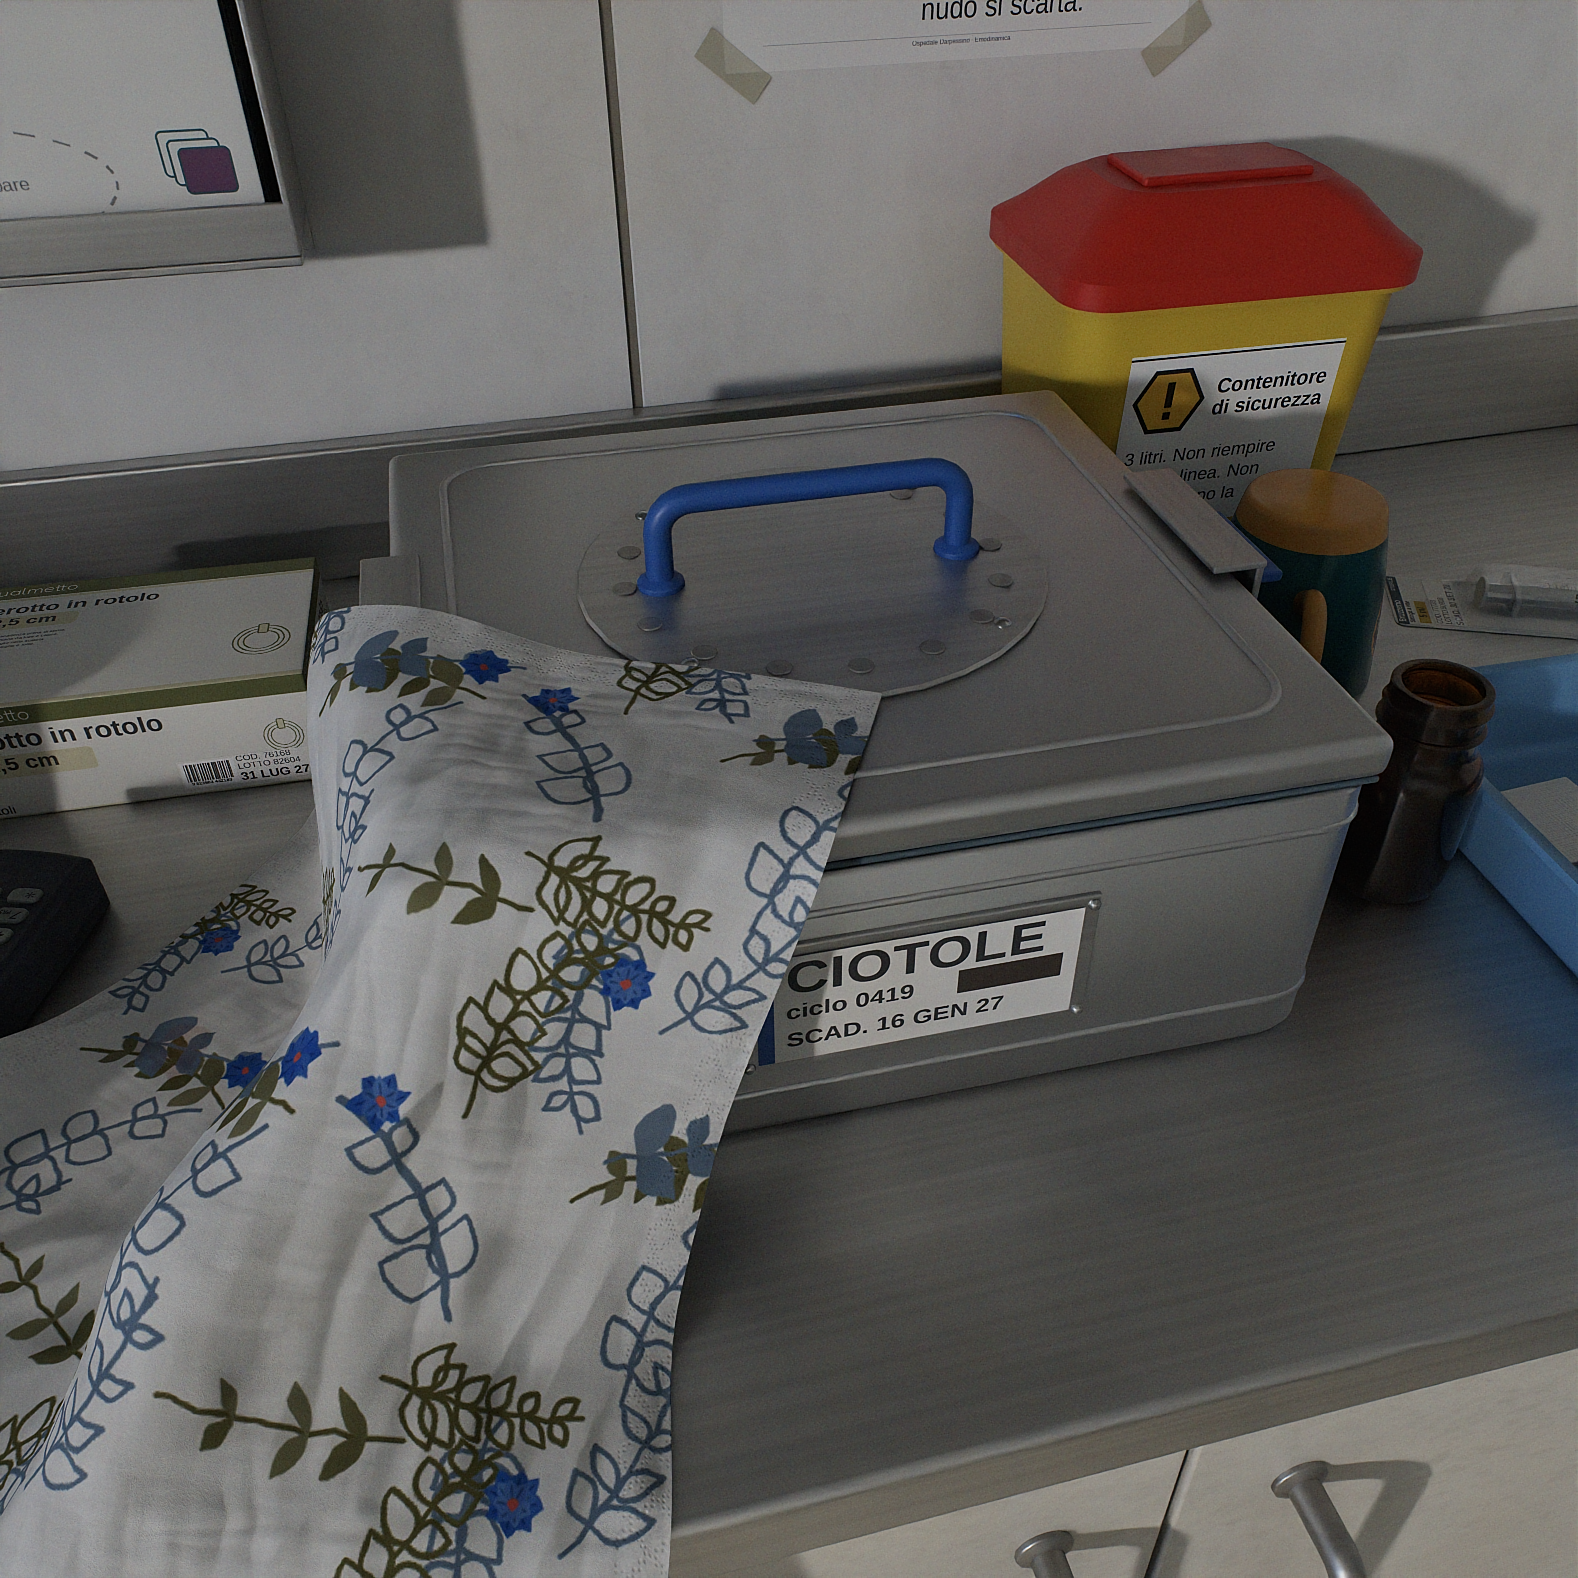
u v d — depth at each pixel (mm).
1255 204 635
